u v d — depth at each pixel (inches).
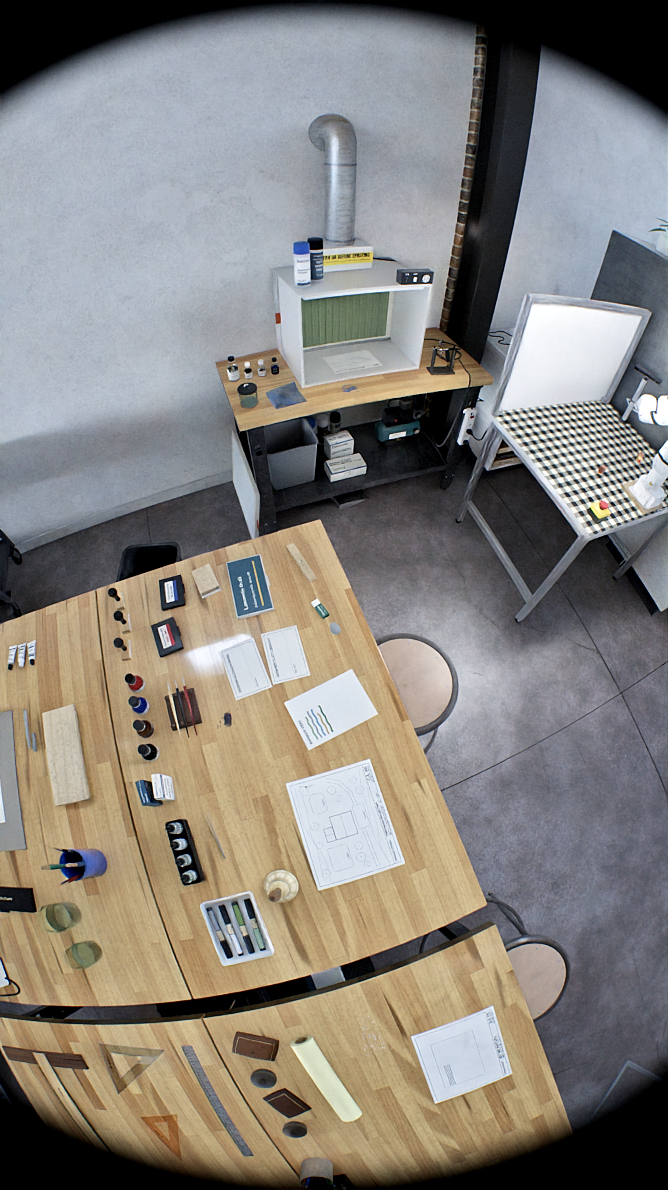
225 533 101.04
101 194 41.72
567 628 87.75
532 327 57.67
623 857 62.39
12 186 32.83
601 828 66.08
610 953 52.24
